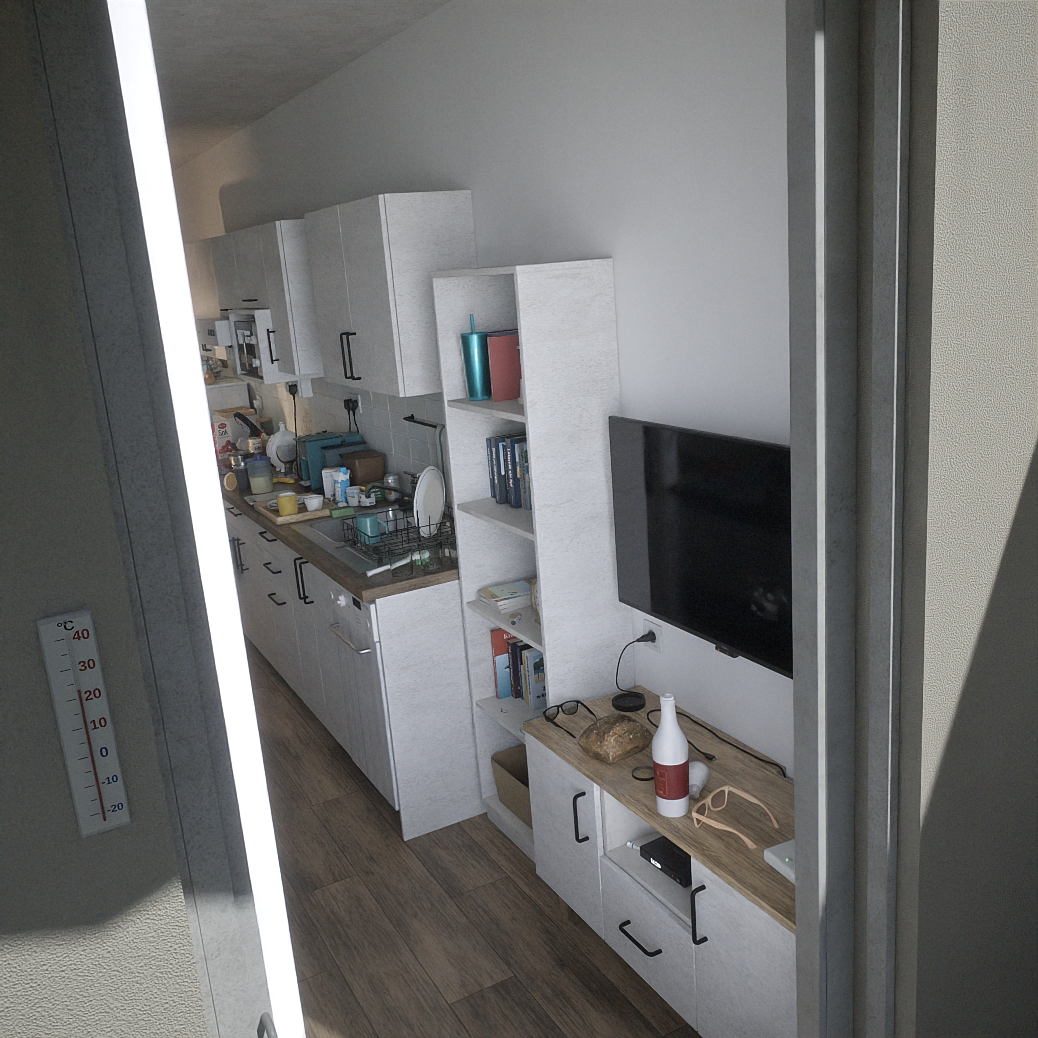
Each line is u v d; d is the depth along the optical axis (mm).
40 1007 922
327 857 3328
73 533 862
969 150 1295
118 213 866
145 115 1030
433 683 3329
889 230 1324
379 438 4538
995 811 1589
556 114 2805
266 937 1264
